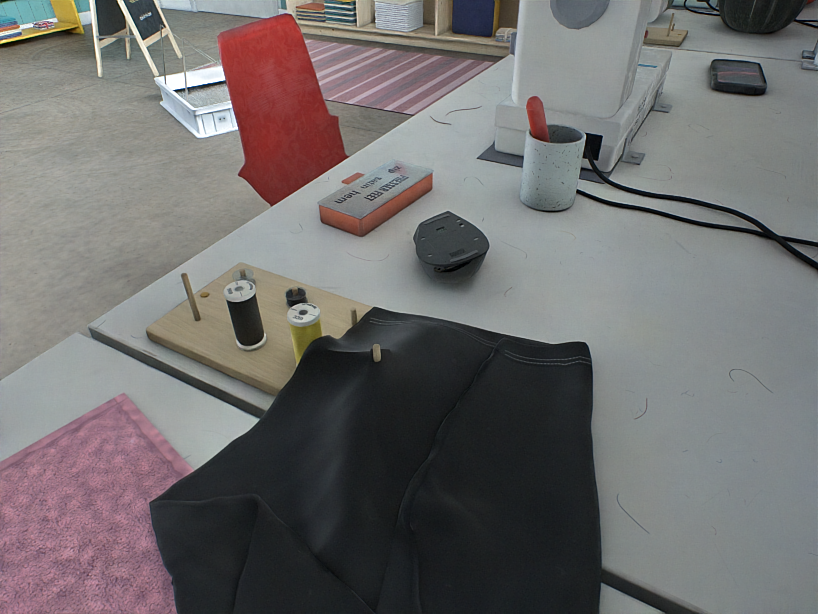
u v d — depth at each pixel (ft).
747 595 1.052
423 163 2.640
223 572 1.058
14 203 7.703
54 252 6.671
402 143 2.840
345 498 1.160
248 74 4.003
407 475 1.263
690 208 2.250
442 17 13.751
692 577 1.080
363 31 14.822
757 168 2.537
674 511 1.192
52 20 16.290
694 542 1.136
